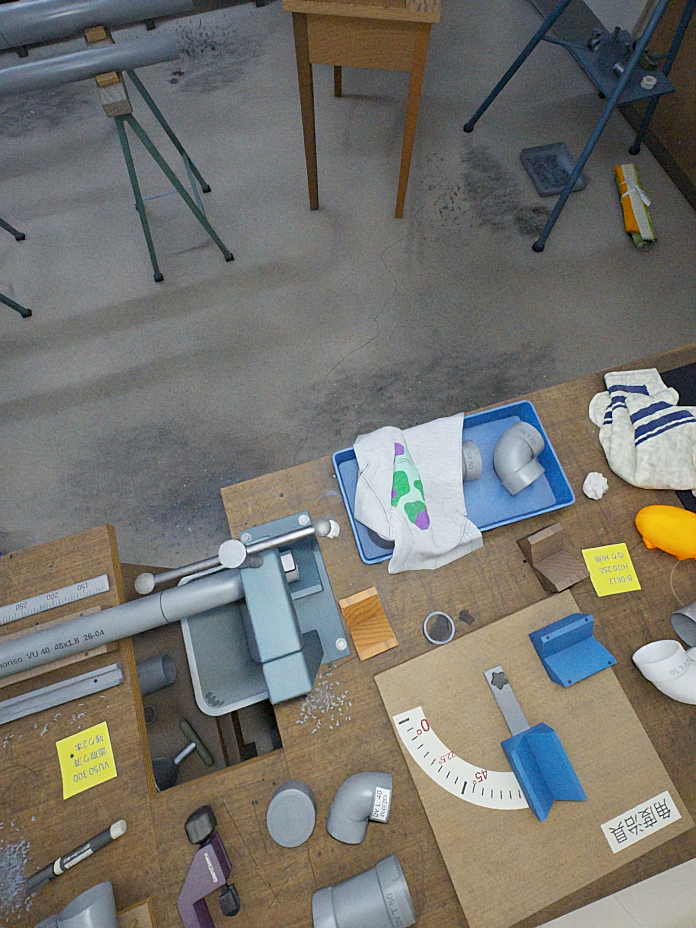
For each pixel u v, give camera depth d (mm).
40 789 577
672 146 1975
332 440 1635
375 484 642
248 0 2476
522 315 1801
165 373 1728
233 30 2392
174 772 1079
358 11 1258
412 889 542
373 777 548
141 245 1928
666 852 551
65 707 608
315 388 1702
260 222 1964
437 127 2145
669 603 645
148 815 568
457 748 576
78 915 481
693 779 576
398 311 1811
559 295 1831
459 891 529
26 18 1221
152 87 2252
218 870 522
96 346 1769
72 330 1793
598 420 729
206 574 1047
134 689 620
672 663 560
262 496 700
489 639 618
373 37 1333
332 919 485
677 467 671
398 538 604
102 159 2094
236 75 2276
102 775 581
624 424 689
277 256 1904
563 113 2171
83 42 2371
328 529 358
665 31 1853
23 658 565
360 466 652
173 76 2277
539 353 1744
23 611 644
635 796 558
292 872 548
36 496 1575
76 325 1801
